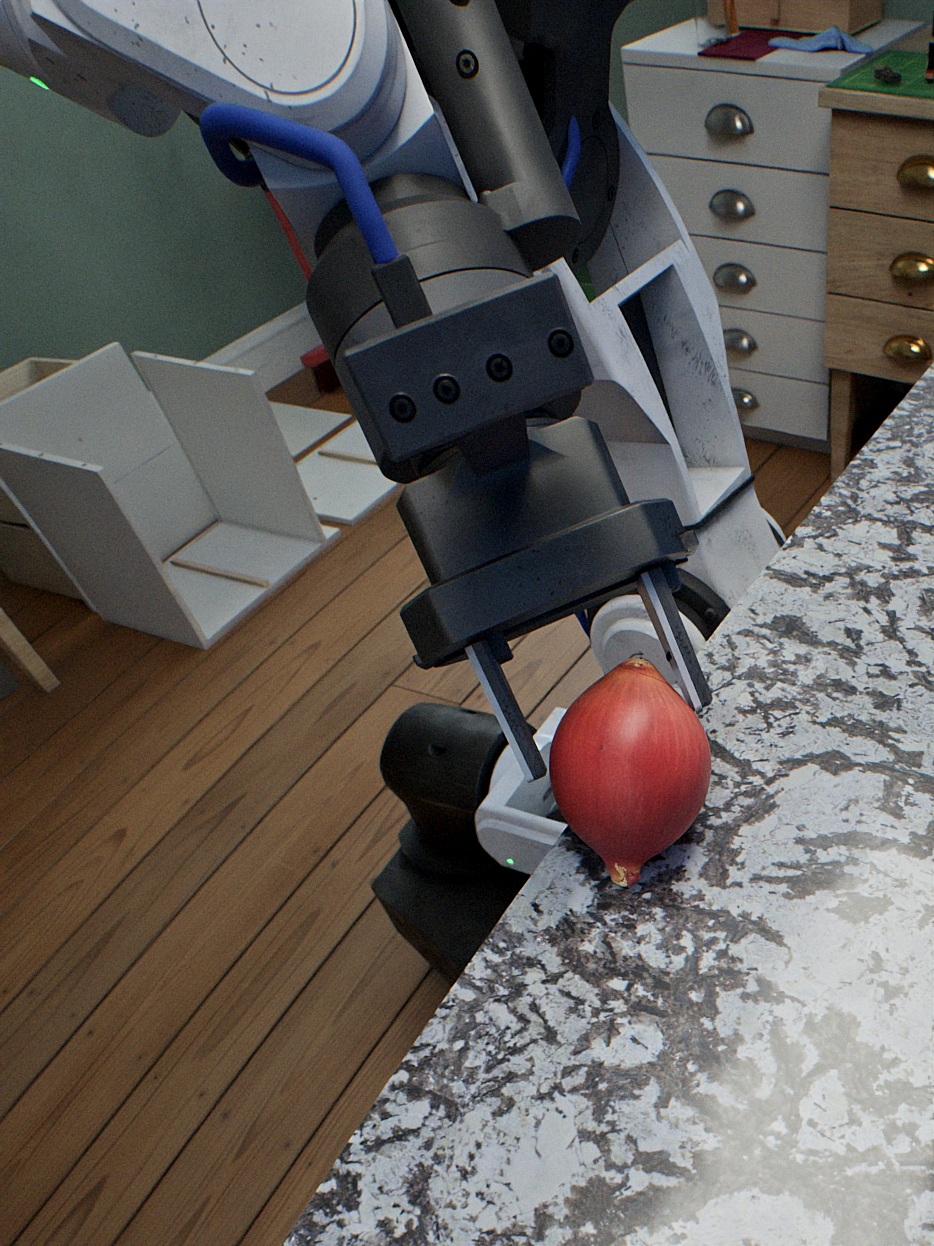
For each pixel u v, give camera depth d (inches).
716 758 17.57
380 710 62.63
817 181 60.63
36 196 67.02
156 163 73.51
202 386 63.38
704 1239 12.80
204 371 62.07
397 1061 48.27
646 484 25.01
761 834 16.58
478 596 13.14
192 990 50.53
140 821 57.50
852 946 15.34
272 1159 45.25
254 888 54.40
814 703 18.39
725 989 14.90
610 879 16.05
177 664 66.12
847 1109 13.84
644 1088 14.00
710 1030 14.52
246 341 86.79
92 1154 45.13
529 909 15.72
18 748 61.56
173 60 9.82
